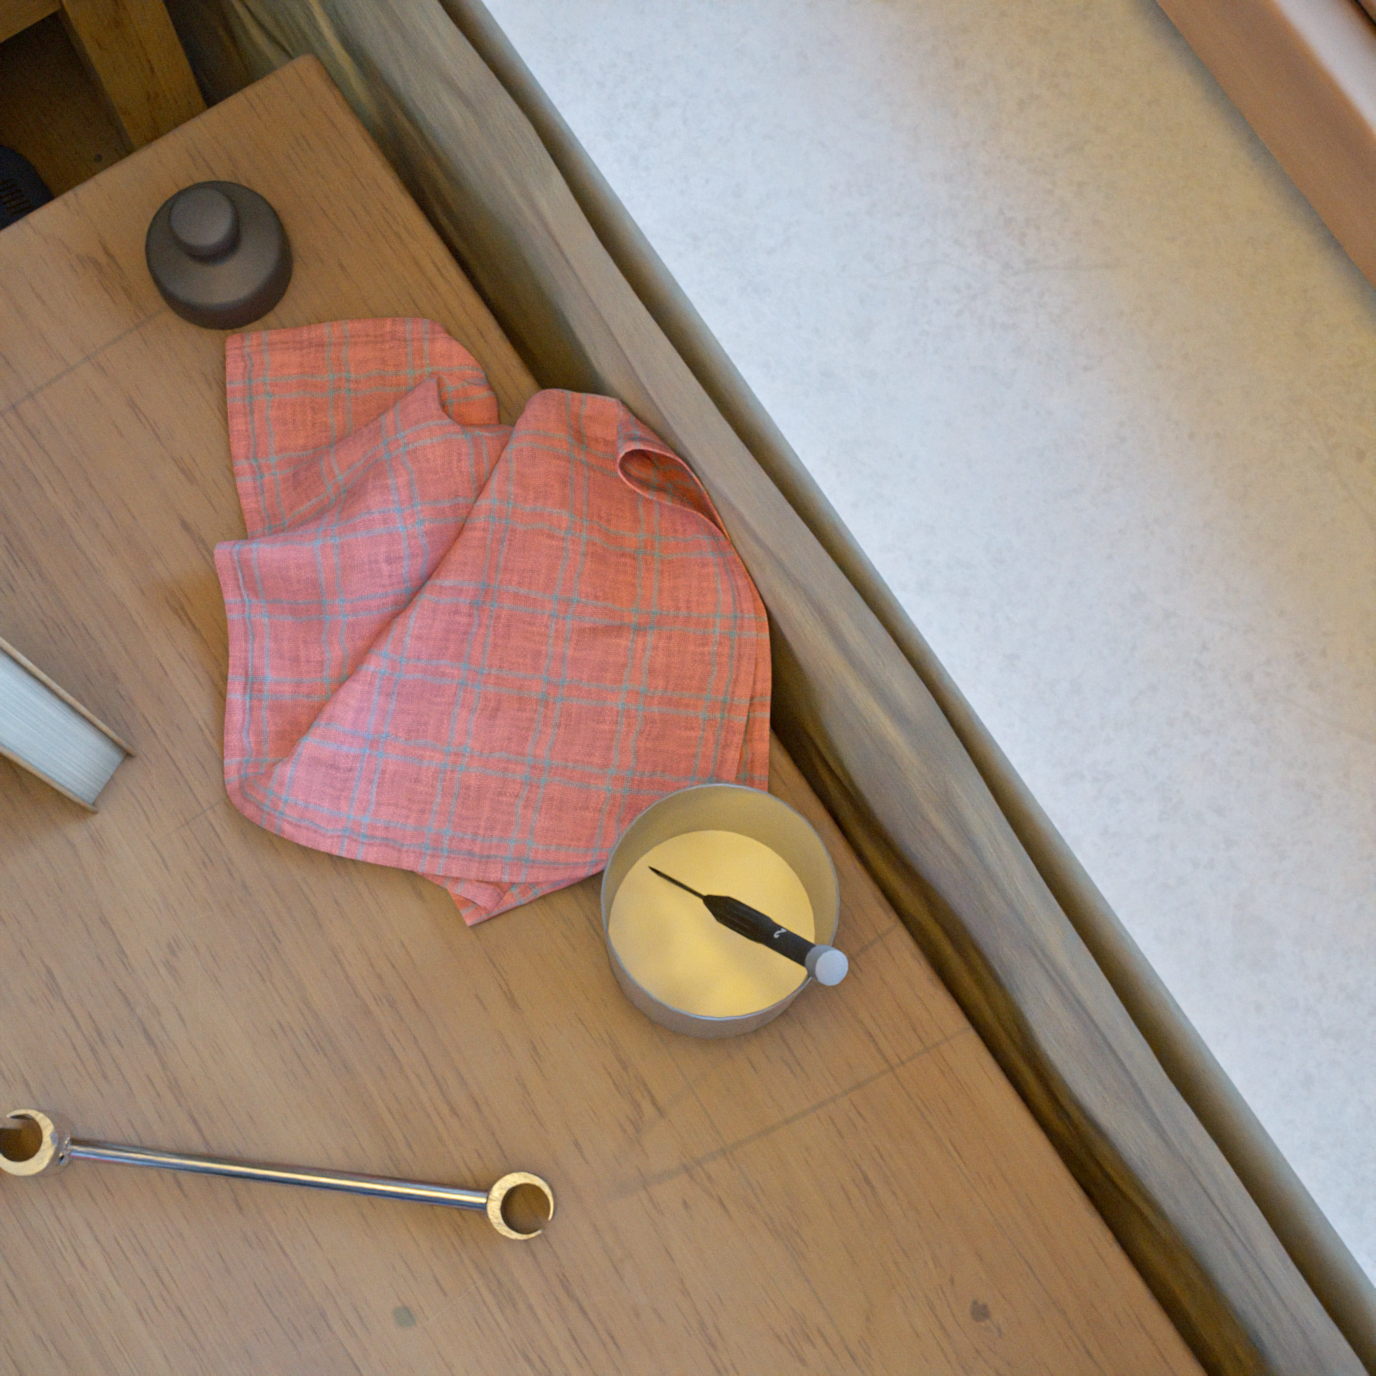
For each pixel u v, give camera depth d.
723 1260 0.800
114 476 0.856
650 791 0.819
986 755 0.706
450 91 0.811
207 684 0.841
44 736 0.744
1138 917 0.675
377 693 0.812
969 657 0.690
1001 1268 0.800
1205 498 0.701
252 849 0.828
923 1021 0.817
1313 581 0.696
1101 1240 0.802
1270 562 0.697
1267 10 0.641
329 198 0.879
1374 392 0.708
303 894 0.825
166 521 0.853
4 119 1.617
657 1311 0.797
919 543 0.697
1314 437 0.705
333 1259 0.800
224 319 0.857
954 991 0.918
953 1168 0.807
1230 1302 0.817
